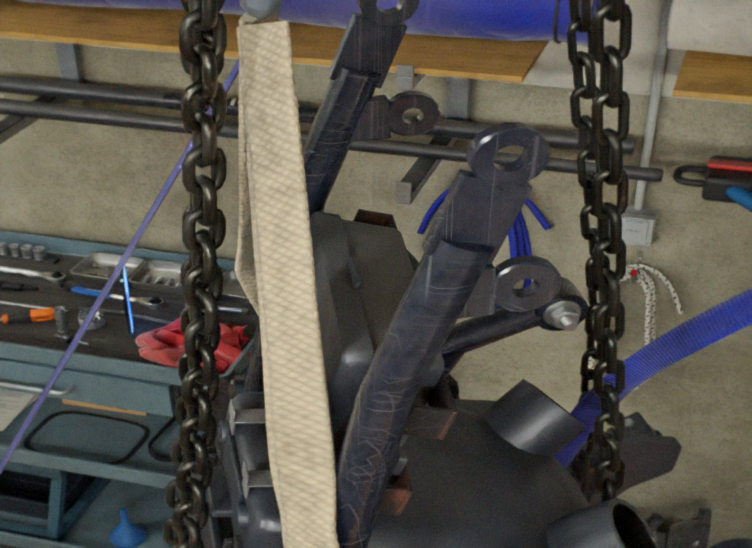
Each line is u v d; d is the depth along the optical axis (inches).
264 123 21.23
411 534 25.55
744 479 105.69
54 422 106.73
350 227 27.02
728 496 107.32
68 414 107.76
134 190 104.27
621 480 30.03
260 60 20.99
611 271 25.17
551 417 30.57
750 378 99.16
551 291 20.53
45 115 90.80
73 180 105.38
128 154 102.14
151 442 103.67
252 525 25.56
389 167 96.15
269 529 25.19
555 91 88.54
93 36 80.66
